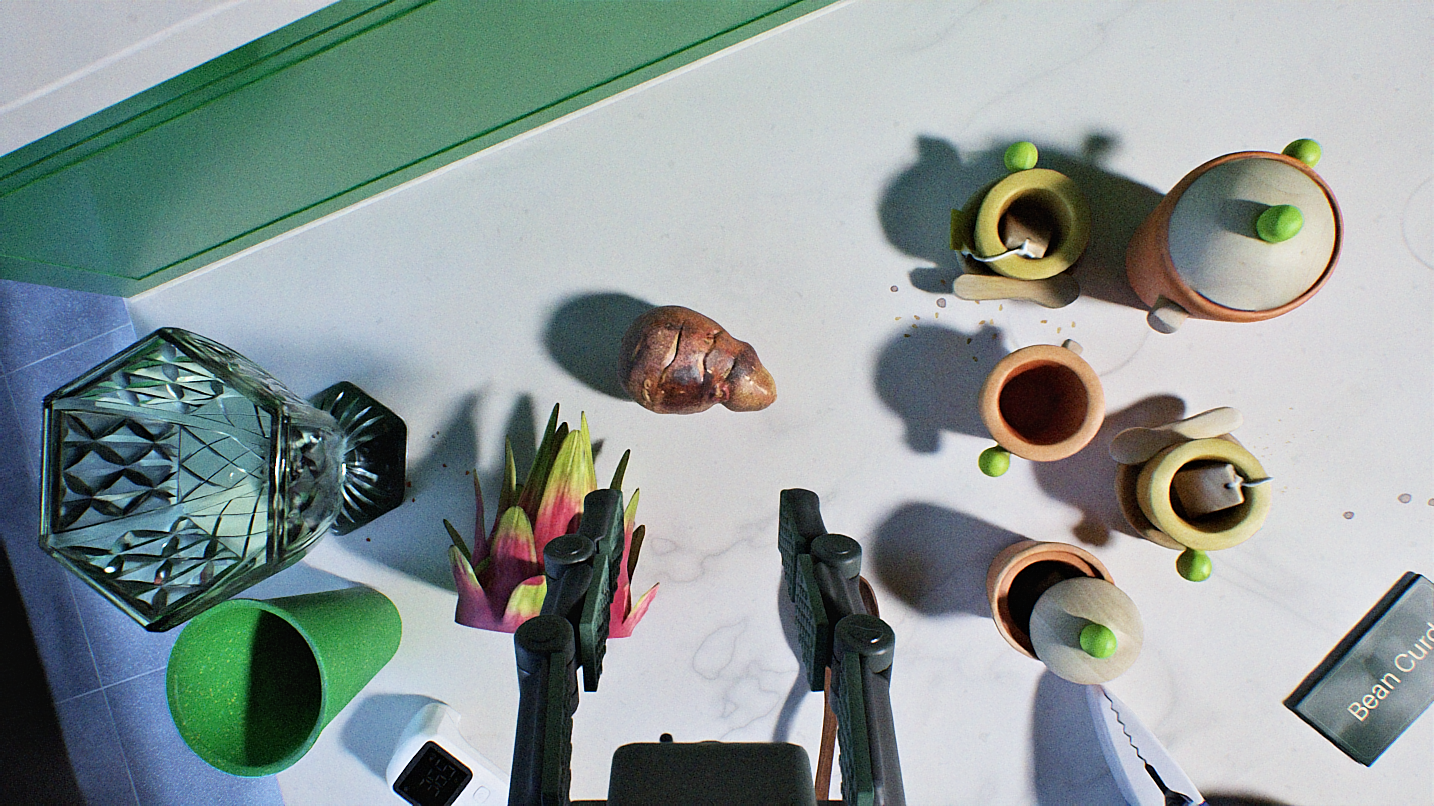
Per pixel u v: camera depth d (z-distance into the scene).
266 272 0.485
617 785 0.121
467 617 0.382
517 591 0.361
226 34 0.281
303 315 0.482
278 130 0.370
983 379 0.425
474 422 0.467
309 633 0.371
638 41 0.401
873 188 0.432
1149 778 0.384
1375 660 0.396
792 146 0.438
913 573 0.431
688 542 0.449
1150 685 0.415
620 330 0.453
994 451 0.395
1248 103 0.404
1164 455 0.378
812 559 0.246
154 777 1.427
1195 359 0.410
